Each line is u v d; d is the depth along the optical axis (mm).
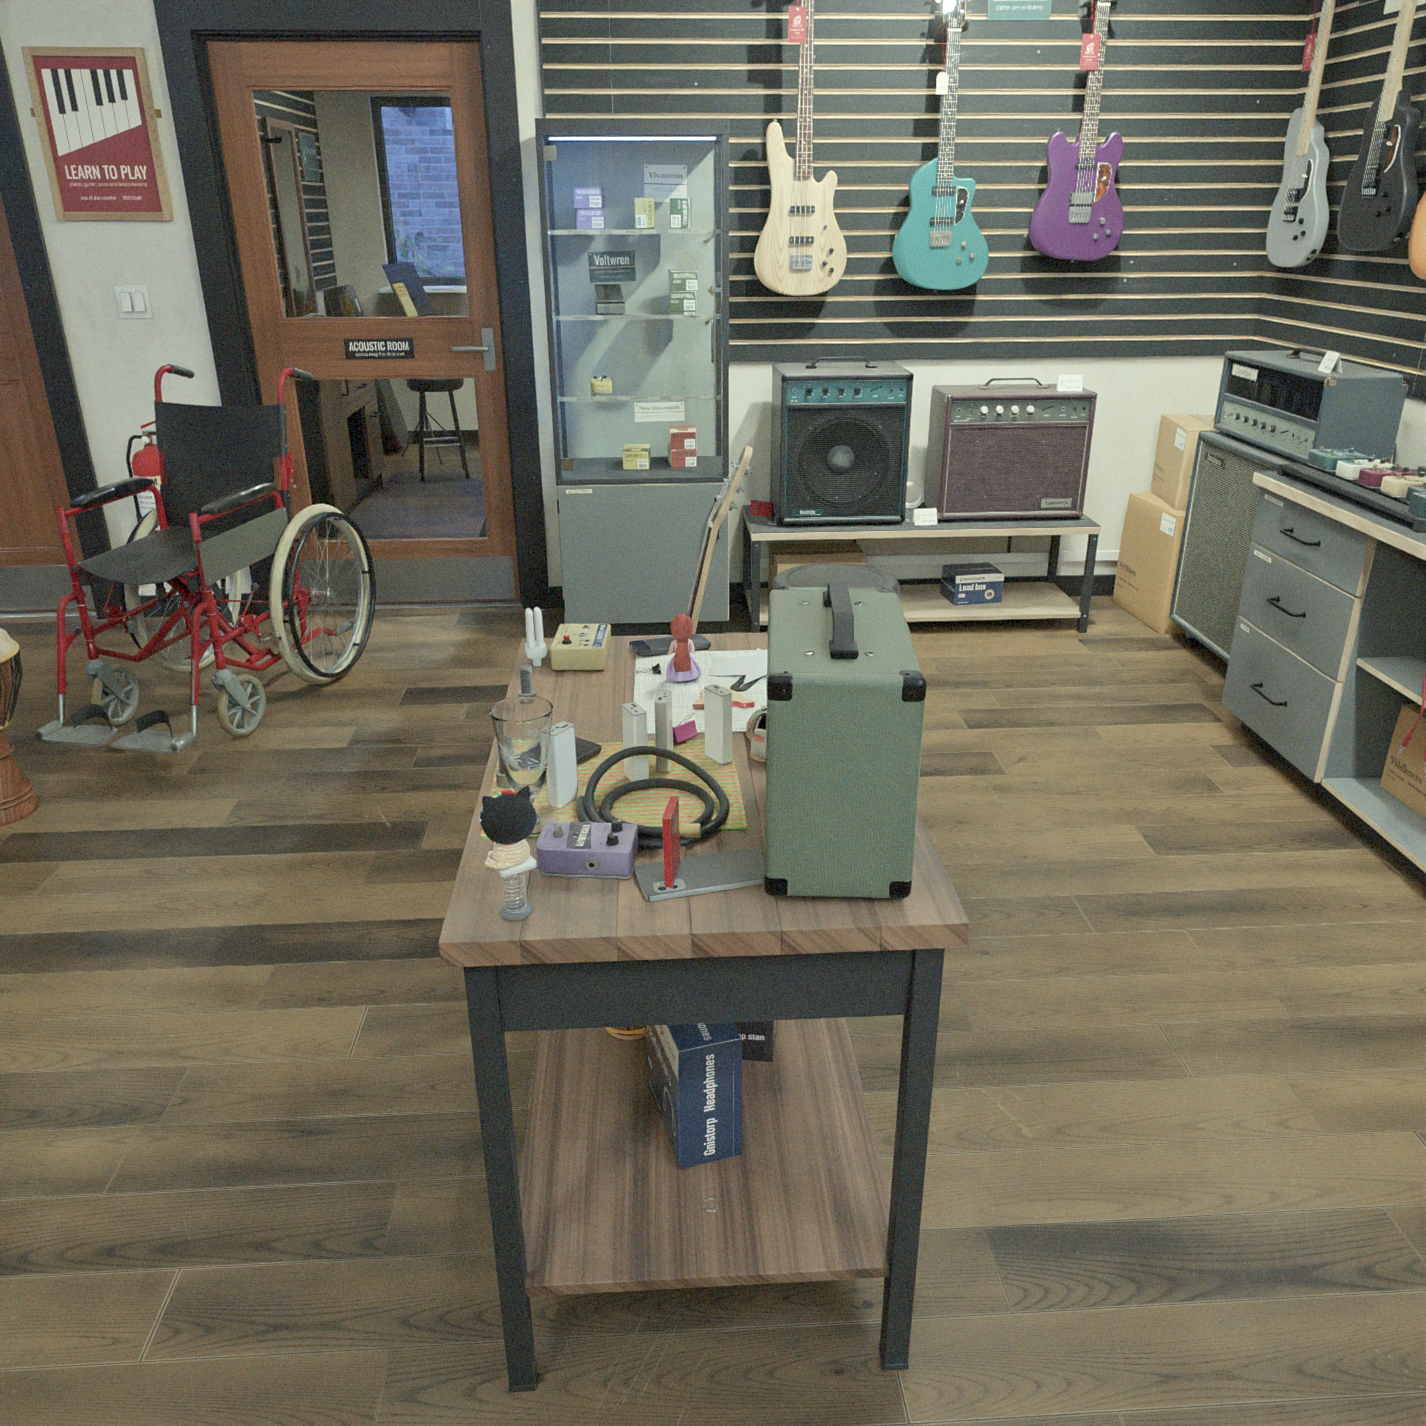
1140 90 4154
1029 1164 2000
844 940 1328
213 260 4177
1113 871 2878
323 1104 2141
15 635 4506
